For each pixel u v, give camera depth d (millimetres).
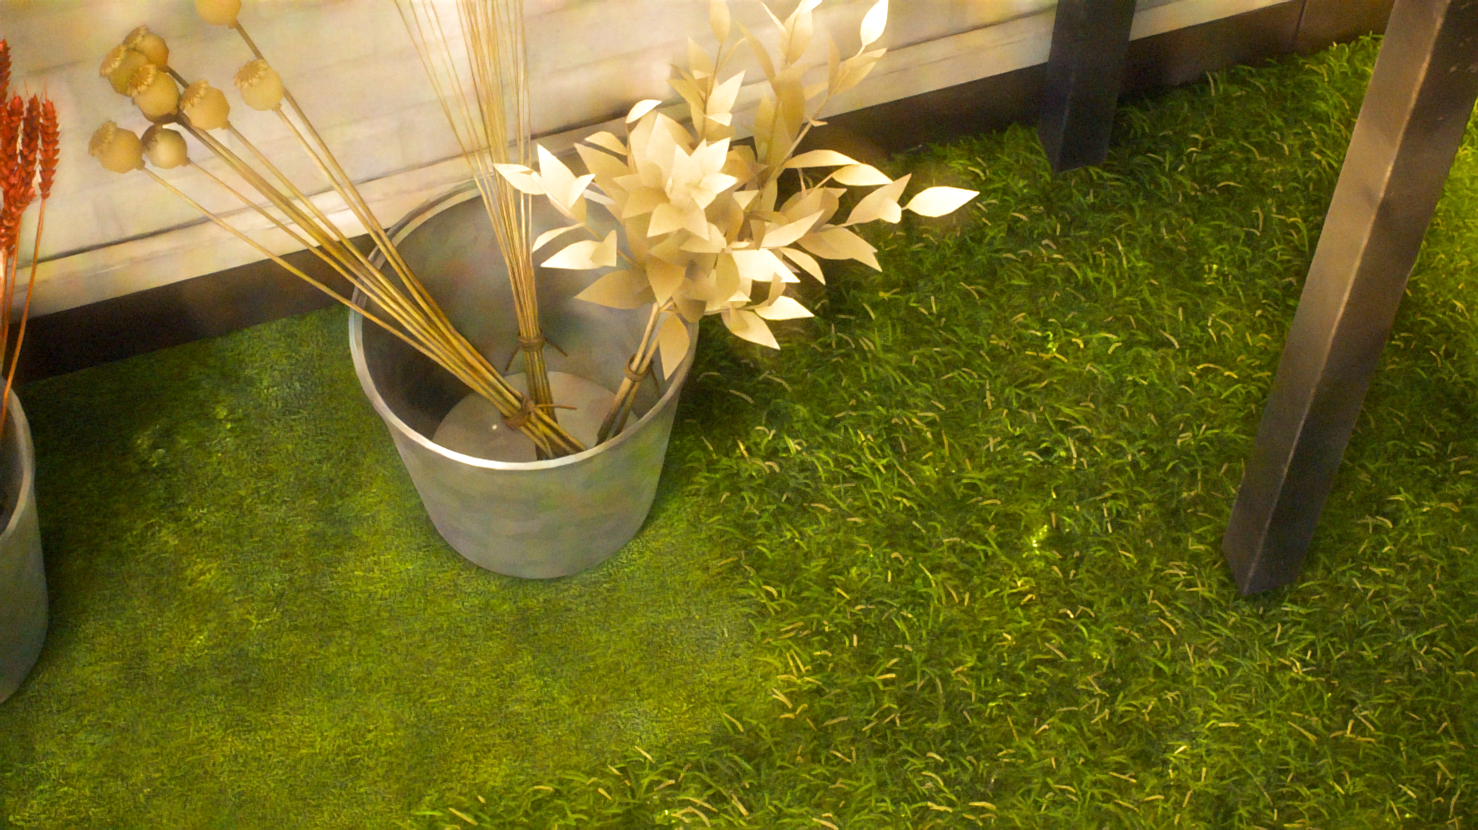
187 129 1734
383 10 1848
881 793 1893
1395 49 1479
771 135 1691
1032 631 1954
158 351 2059
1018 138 2160
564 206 1657
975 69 2078
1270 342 2071
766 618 1957
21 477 1854
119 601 1959
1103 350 2066
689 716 1920
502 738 1911
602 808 1886
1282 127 2156
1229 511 1994
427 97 1935
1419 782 1885
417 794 1890
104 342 2032
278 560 1976
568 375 2028
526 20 1902
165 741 1908
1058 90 2061
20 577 1804
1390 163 1524
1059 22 2018
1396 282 1636
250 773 1897
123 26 1781
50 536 1984
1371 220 1569
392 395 1904
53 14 1753
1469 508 1992
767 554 1973
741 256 1643
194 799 1887
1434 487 2012
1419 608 1965
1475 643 1952
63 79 1806
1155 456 2023
